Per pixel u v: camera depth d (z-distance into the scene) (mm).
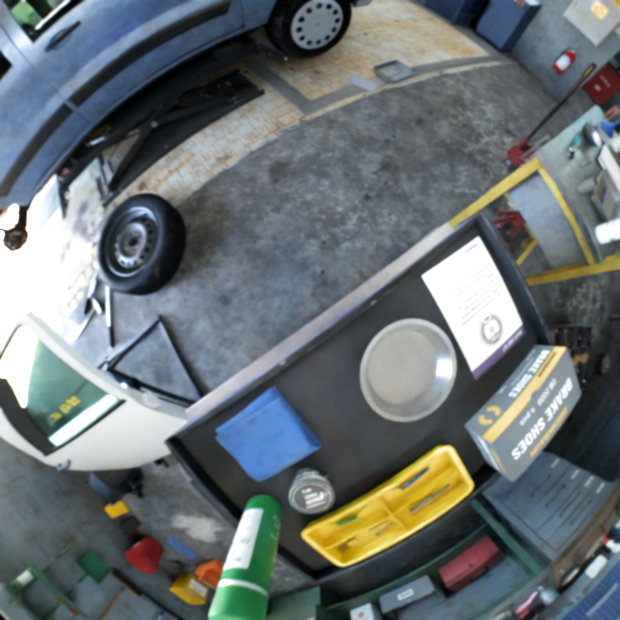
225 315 1323
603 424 1075
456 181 1388
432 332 342
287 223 1358
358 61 1461
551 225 678
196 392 1265
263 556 219
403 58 1474
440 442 364
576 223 537
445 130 1416
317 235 1354
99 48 440
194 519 1231
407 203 1375
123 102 825
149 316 1319
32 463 853
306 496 312
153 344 1309
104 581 633
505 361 374
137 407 707
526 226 1257
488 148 1414
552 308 1339
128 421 721
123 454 855
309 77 1440
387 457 363
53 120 539
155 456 1044
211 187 1372
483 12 1294
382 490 332
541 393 286
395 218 1364
